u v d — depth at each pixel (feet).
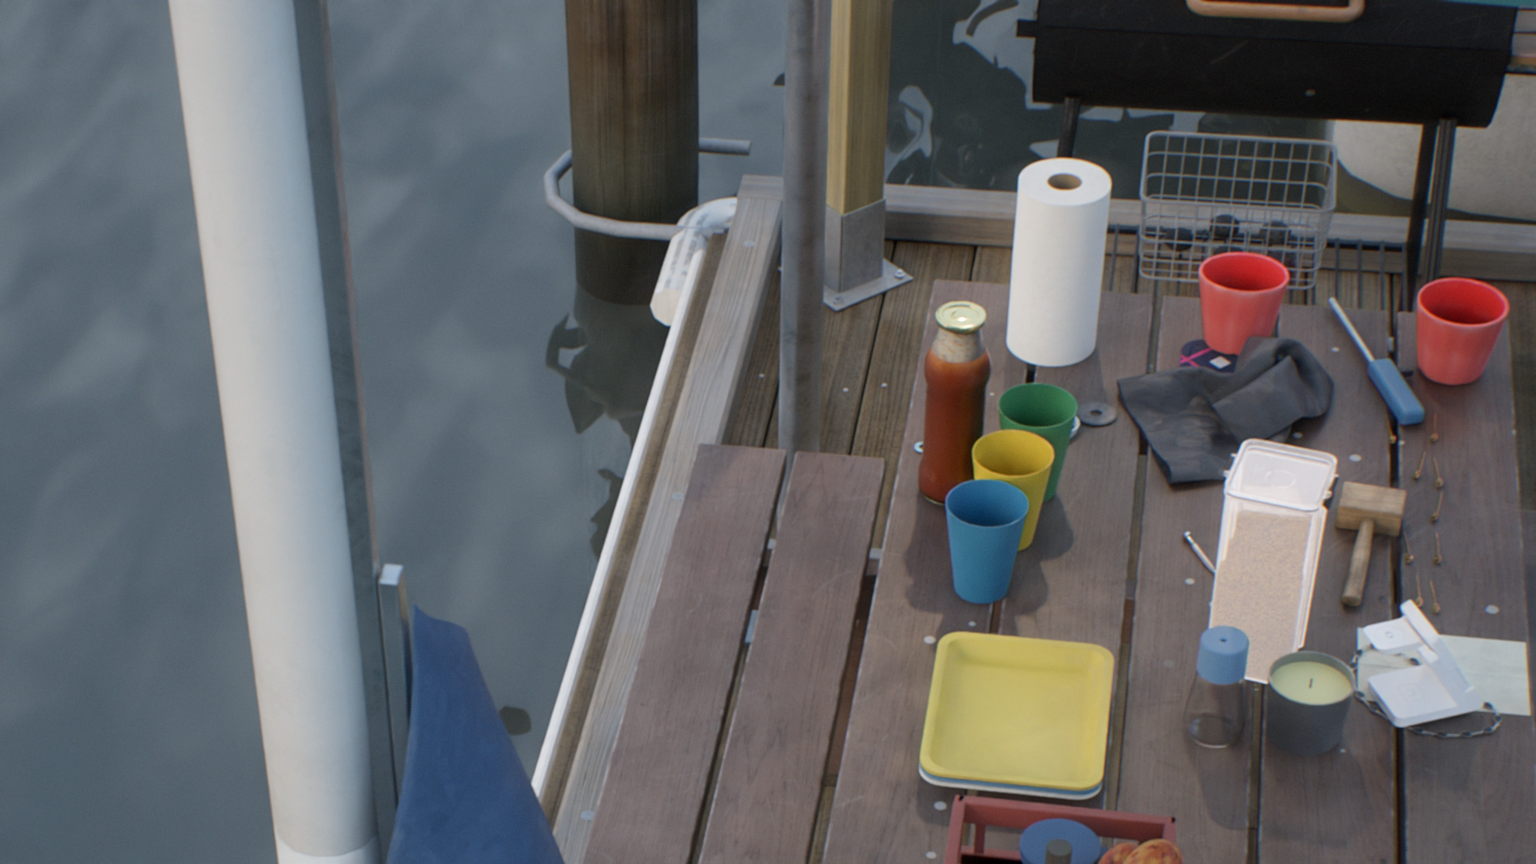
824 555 13.136
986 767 10.531
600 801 11.977
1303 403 12.003
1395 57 14.052
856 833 10.377
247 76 4.931
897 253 17.620
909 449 12.073
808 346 14.122
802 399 14.313
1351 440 12.009
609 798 11.989
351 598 5.700
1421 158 15.702
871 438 16.229
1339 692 10.534
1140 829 9.915
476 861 6.062
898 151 27.758
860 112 16.604
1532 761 10.538
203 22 4.878
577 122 18.220
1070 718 10.713
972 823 10.042
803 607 12.867
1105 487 11.833
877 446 16.171
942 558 11.528
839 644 12.670
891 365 16.748
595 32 17.663
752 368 16.776
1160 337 12.612
